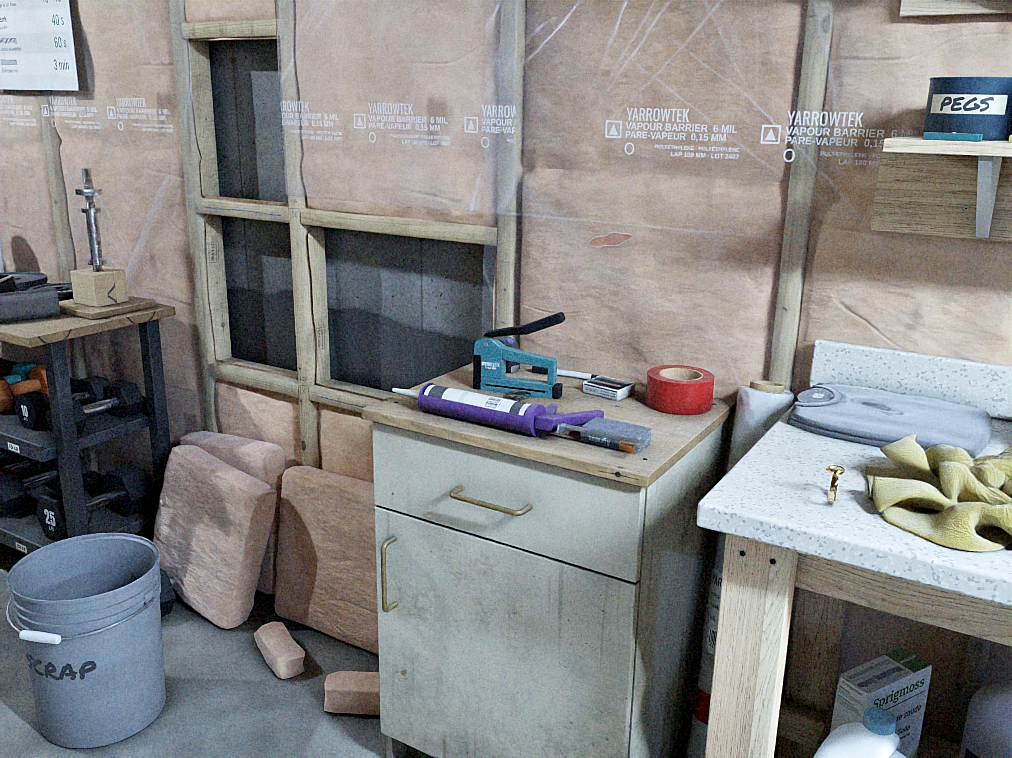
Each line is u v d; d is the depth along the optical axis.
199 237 2.448
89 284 2.395
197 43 2.340
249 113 2.396
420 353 2.281
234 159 2.466
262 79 2.344
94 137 2.604
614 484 1.418
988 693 1.476
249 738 1.970
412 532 1.671
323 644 2.314
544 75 1.803
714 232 1.695
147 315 2.437
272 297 2.507
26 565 1.968
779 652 1.200
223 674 2.186
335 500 2.279
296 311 2.314
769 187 1.636
